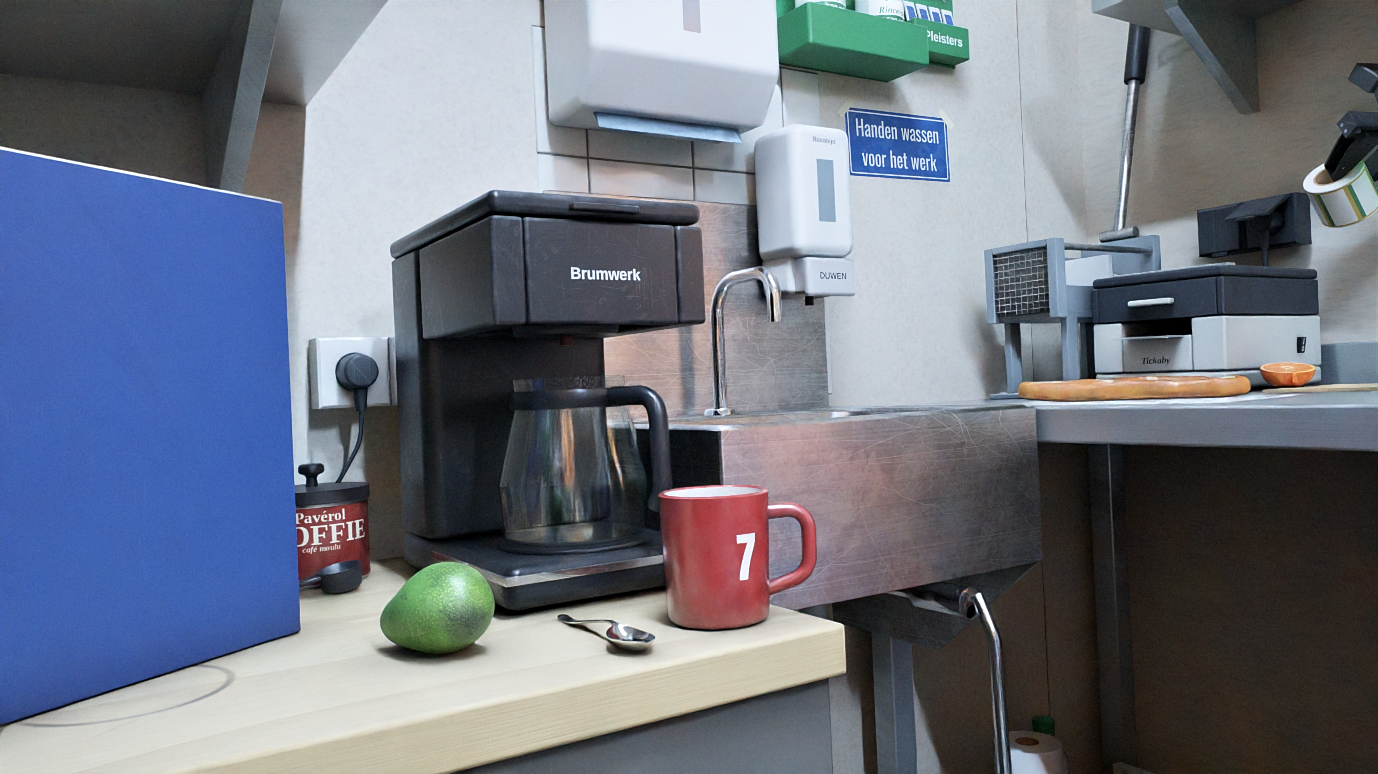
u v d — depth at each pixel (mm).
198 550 655
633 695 596
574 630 701
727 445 868
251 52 759
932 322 1521
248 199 704
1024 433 1076
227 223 687
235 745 494
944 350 1533
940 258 1534
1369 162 1284
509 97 1161
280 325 726
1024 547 1071
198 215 666
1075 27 1727
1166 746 1635
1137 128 1640
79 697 578
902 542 976
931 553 996
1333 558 1408
